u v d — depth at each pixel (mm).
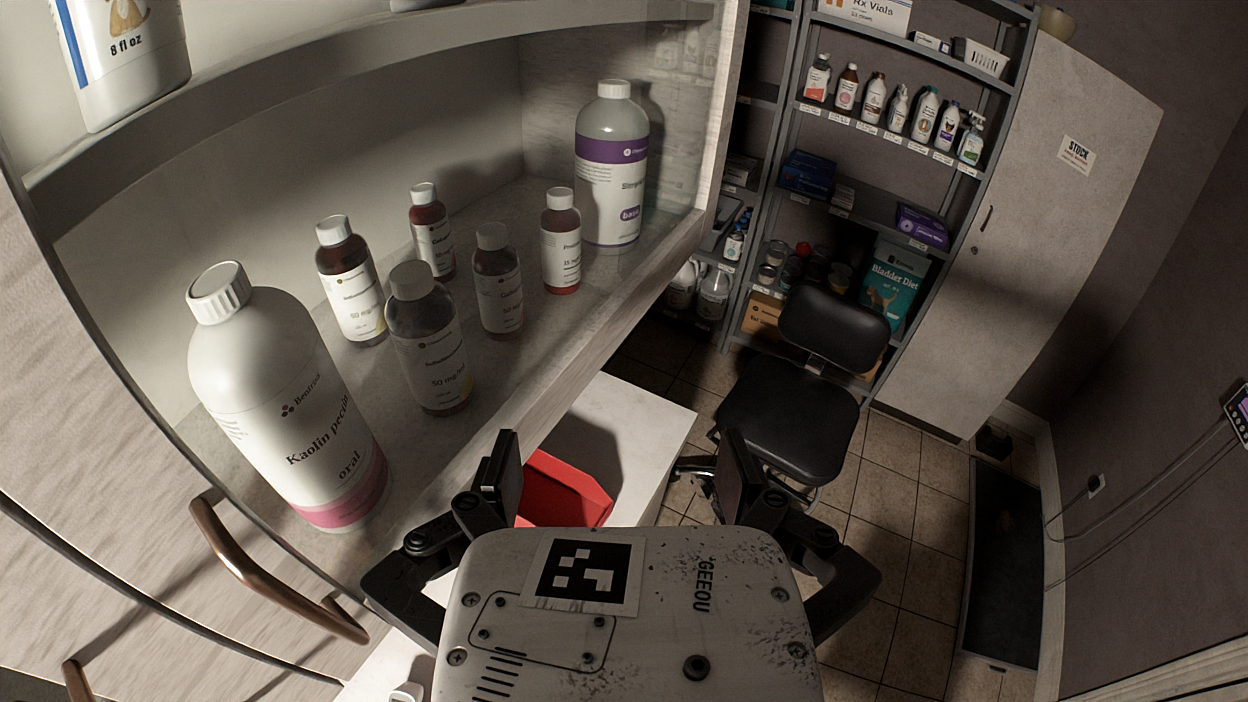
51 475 52
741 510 165
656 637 96
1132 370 1116
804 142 1777
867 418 1973
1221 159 522
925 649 1199
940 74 1261
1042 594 1205
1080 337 1442
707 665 86
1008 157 1029
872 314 1208
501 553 124
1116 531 942
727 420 1275
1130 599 708
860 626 1300
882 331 1206
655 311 2446
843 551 136
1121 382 1187
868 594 119
